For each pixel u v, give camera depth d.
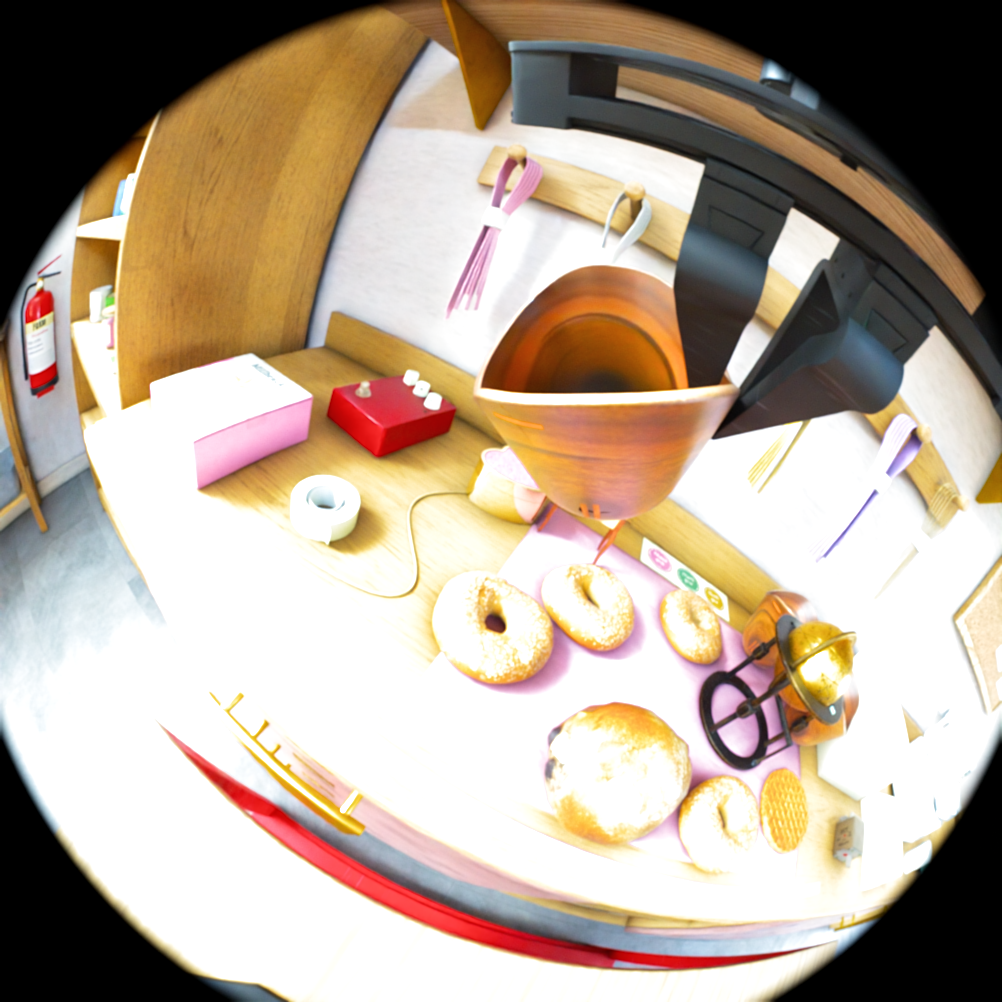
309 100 0.181
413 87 0.248
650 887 0.156
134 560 0.791
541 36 0.121
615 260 0.299
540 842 0.170
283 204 0.301
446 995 0.115
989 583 0.197
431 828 0.159
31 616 0.472
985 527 0.197
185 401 0.235
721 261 0.053
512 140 0.281
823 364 0.055
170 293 0.252
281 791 0.704
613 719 0.198
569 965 0.157
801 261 0.235
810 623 0.237
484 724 0.219
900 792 0.246
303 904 0.144
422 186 0.350
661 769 0.167
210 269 0.282
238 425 0.249
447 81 0.235
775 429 0.346
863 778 0.233
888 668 0.375
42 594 0.547
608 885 0.155
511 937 0.512
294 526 0.266
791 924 0.254
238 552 0.227
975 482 0.195
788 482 0.365
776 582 0.419
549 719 0.238
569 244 0.341
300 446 0.332
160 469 0.234
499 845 0.162
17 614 0.420
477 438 0.473
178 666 0.776
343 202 0.391
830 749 0.277
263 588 0.219
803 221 0.206
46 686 0.408
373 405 0.363
